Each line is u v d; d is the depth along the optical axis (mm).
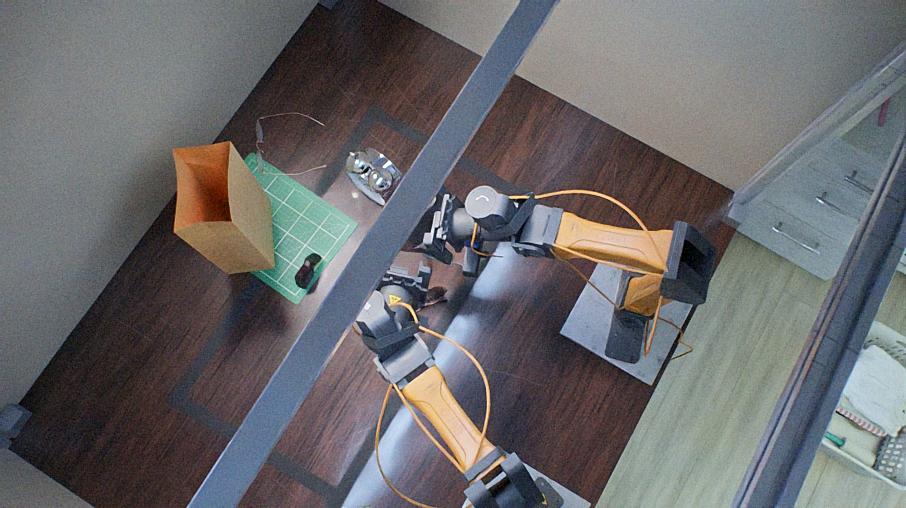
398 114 1650
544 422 1471
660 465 2273
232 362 1491
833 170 1890
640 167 1627
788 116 1298
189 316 1515
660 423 2307
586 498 1433
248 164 1606
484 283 1547
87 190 1307
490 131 1643
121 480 1424
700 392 2336
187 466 1434
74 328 1503
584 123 1653
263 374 1486
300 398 684
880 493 2263
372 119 1645
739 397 2335
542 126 1649
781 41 1150
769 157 1435
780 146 1386
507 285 1547
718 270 2448
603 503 2238
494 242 1572
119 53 1196
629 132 1638
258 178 1597
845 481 2271
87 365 1483
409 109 1654
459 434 1035
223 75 1517
